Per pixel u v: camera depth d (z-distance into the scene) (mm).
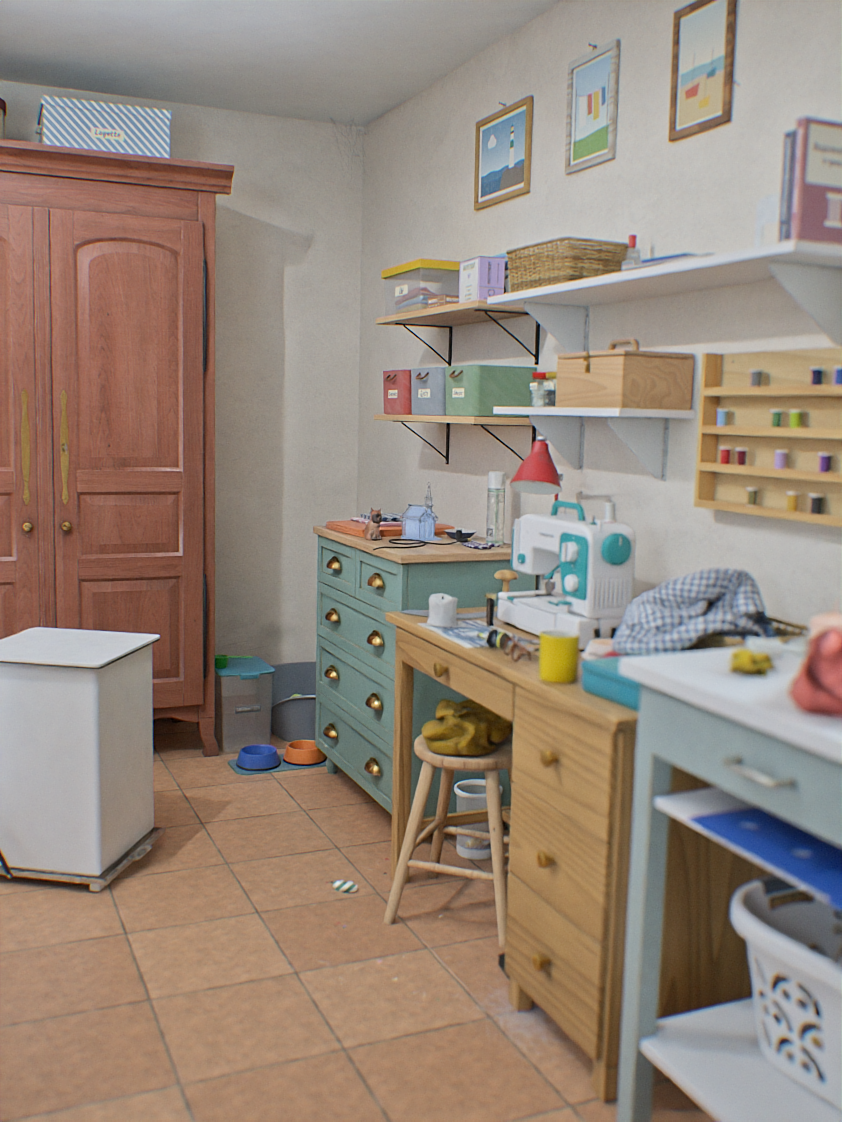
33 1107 2003
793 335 2314
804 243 1963
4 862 2902
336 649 3682
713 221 2540
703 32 2537
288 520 4664
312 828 3395
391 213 4322
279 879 3018
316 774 3903
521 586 3298
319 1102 2043
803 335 2287
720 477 2535
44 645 3006
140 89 4086
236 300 4456
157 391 3799
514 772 2310
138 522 3831
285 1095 2061
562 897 2142
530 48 3286
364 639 3455
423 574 3162
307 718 4208
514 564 2769
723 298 2516
